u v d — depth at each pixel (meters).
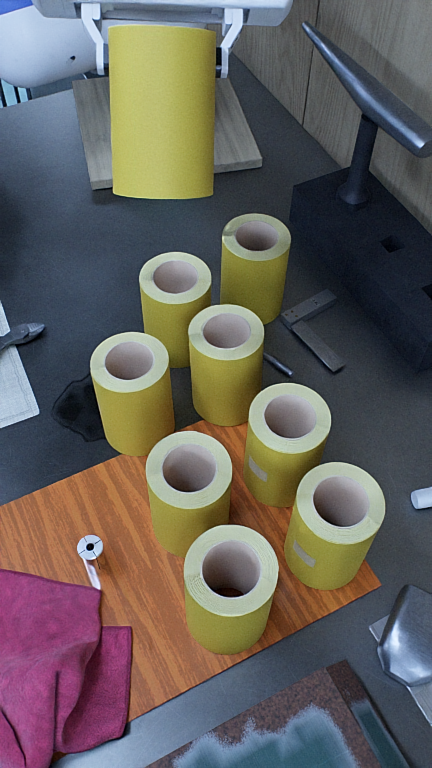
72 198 1.030
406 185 0.958
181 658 0.663
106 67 0.546
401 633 0.651
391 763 0.585
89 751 0.621
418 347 0.835
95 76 1.758
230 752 0.581
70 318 0.901
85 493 0.758
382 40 0.894
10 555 0.718
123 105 0.515
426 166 0.907
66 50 0.883
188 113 0.513
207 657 0.664
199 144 0.526
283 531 0.737
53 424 0.811
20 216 1.007
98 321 0.899
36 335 0.874
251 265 0.811
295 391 0.698
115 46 0.507
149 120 0.510
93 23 0.541
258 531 0.737
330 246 0.933
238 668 0.662
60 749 0.601
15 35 0.853
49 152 1.089
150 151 0.518
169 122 0.511
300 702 0.604
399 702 0.648
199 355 0.730
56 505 0.750
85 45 0.892
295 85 1.116
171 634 0.676
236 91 1.189
